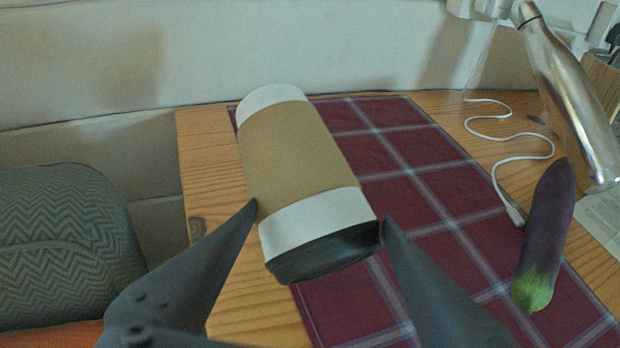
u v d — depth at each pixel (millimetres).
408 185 347
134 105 390
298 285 246
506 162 408
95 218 241
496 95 573
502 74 577
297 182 174
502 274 271
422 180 356
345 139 396
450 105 508
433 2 443
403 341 219
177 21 349
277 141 184
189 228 275
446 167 380
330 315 230
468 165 389
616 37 553
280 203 173
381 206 319
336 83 474
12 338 207
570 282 267
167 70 380
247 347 64
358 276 258
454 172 374
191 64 387
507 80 591
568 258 292
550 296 213
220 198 304
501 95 578
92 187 255
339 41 435
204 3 348
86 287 237
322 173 178
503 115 505
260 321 222
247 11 371
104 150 409
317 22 408
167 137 433
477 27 492
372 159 373
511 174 390
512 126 489
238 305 228
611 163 331
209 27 367
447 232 303
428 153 396
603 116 339
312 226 167
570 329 228
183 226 537
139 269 307
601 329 228
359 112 449
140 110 402
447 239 296
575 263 287
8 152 351
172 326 74
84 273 231
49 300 225
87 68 339
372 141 400
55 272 218
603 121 337
